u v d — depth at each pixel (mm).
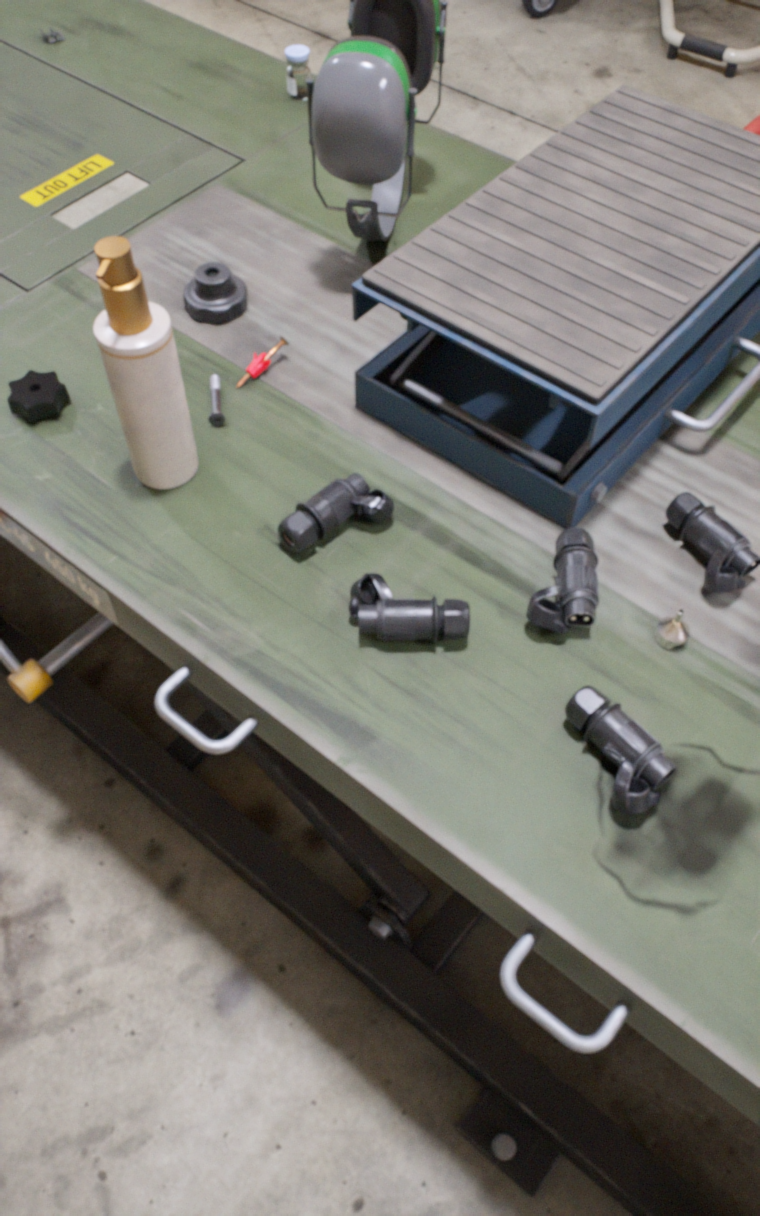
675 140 885
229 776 1284
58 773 1286
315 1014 1115
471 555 786
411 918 1099
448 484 829
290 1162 1030
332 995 1127
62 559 792
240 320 951
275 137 1140
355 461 845
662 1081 1076
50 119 1162
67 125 1154
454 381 897
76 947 1157
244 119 1162
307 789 1071
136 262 1003
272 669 724
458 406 842
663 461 845
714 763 681
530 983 1135
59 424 870
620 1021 609
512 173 856
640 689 715
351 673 722
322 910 1120
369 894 1195
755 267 814
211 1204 1008
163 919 1177
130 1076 1077
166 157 1116
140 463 805
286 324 948
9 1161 1030
